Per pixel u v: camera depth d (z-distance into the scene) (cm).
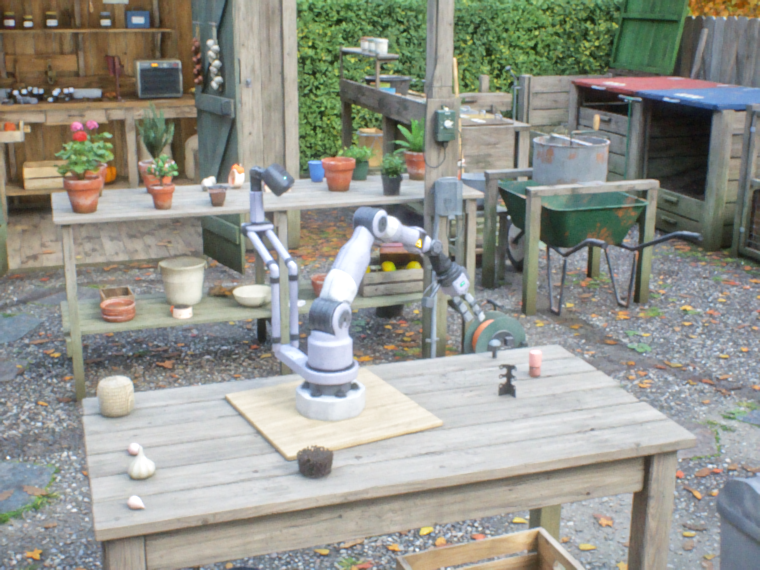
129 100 771.3
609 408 222.1
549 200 611.3
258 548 188.1
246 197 454.9
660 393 446.2
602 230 546.5
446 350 495.6
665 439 206.9
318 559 313.8
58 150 811.9
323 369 211.7
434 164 441.6
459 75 946.4
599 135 811.7
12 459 380.5
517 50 958.4
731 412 424.3
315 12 895.8
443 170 443.7
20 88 774.0
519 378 239.0
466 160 648.6
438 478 190.9
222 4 578.7
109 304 448.8
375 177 504.9
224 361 480.4
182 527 176.7
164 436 207.1
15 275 620.5
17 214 788.2
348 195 461.3
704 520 339.0
